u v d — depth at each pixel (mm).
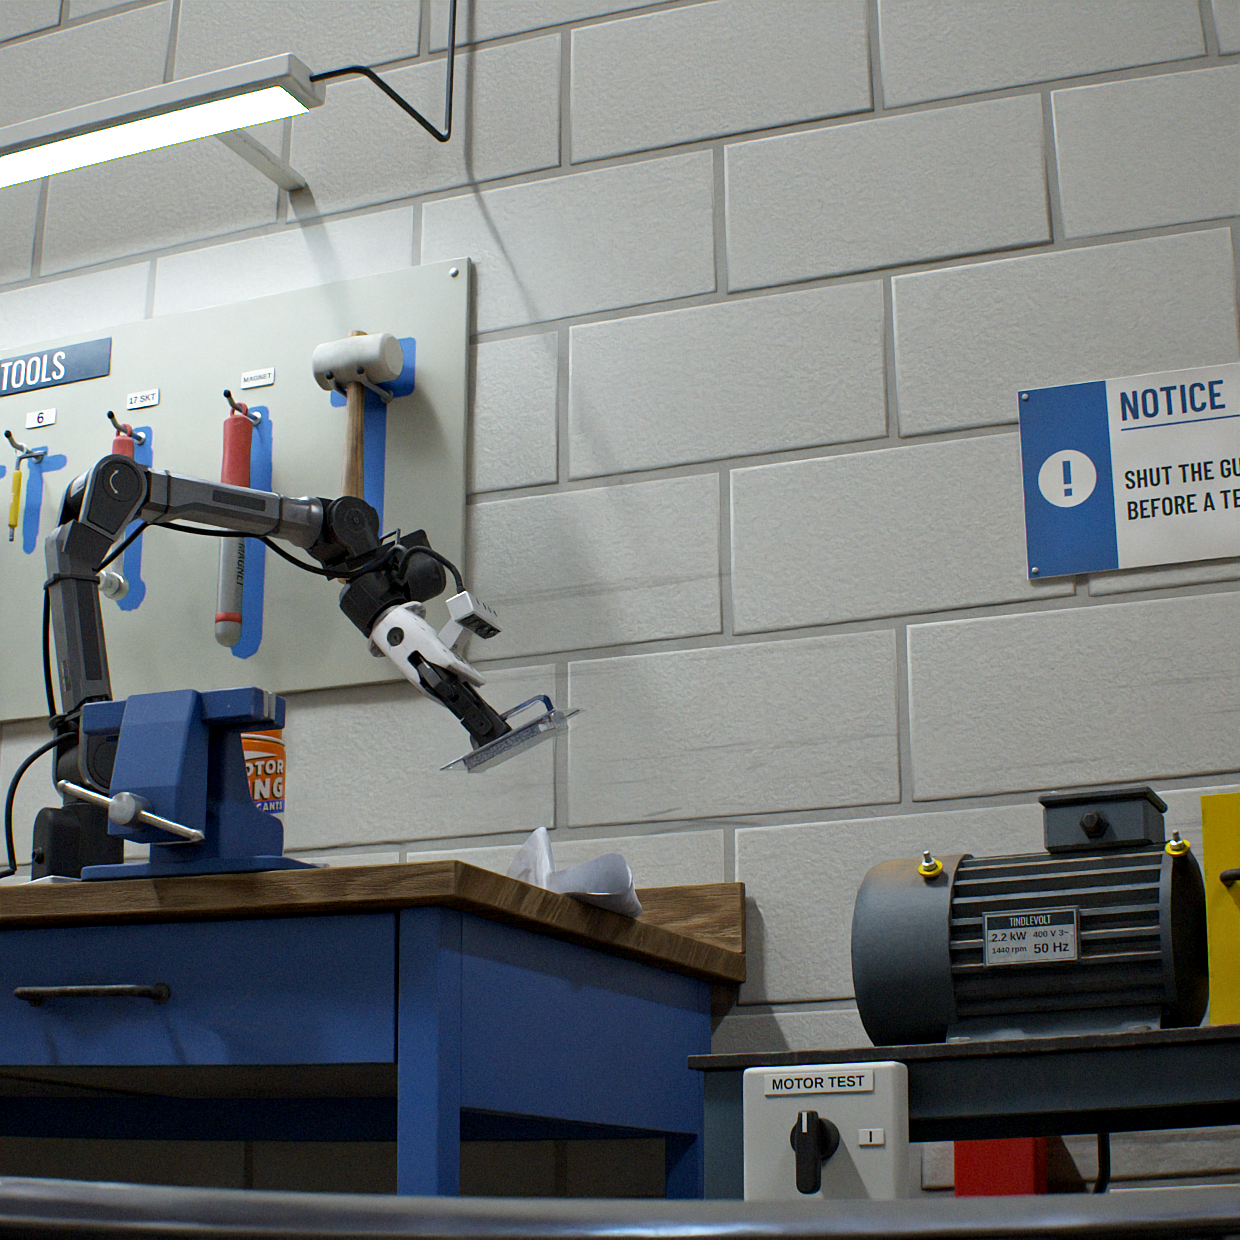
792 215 2738
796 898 2529
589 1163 2545
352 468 2812
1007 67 2677
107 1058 2030
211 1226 470
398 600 2454
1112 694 2446
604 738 2667
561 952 2151
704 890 2552
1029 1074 1797
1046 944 1955
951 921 1997
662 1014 2365
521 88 2938
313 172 3034
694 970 2400
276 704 2032
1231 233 2519
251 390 2970
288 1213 485
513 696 2725
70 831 2194
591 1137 2488
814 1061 1854
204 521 2393
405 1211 500
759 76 2804
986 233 2634
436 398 2856
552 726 2337
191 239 3090
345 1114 2610
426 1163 1882
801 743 2572
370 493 2858
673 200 2809
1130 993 1942
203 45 3173
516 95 2938
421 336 2887
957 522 2564
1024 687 2487
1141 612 2456
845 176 2723
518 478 2795
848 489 2624
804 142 2756
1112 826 2000
